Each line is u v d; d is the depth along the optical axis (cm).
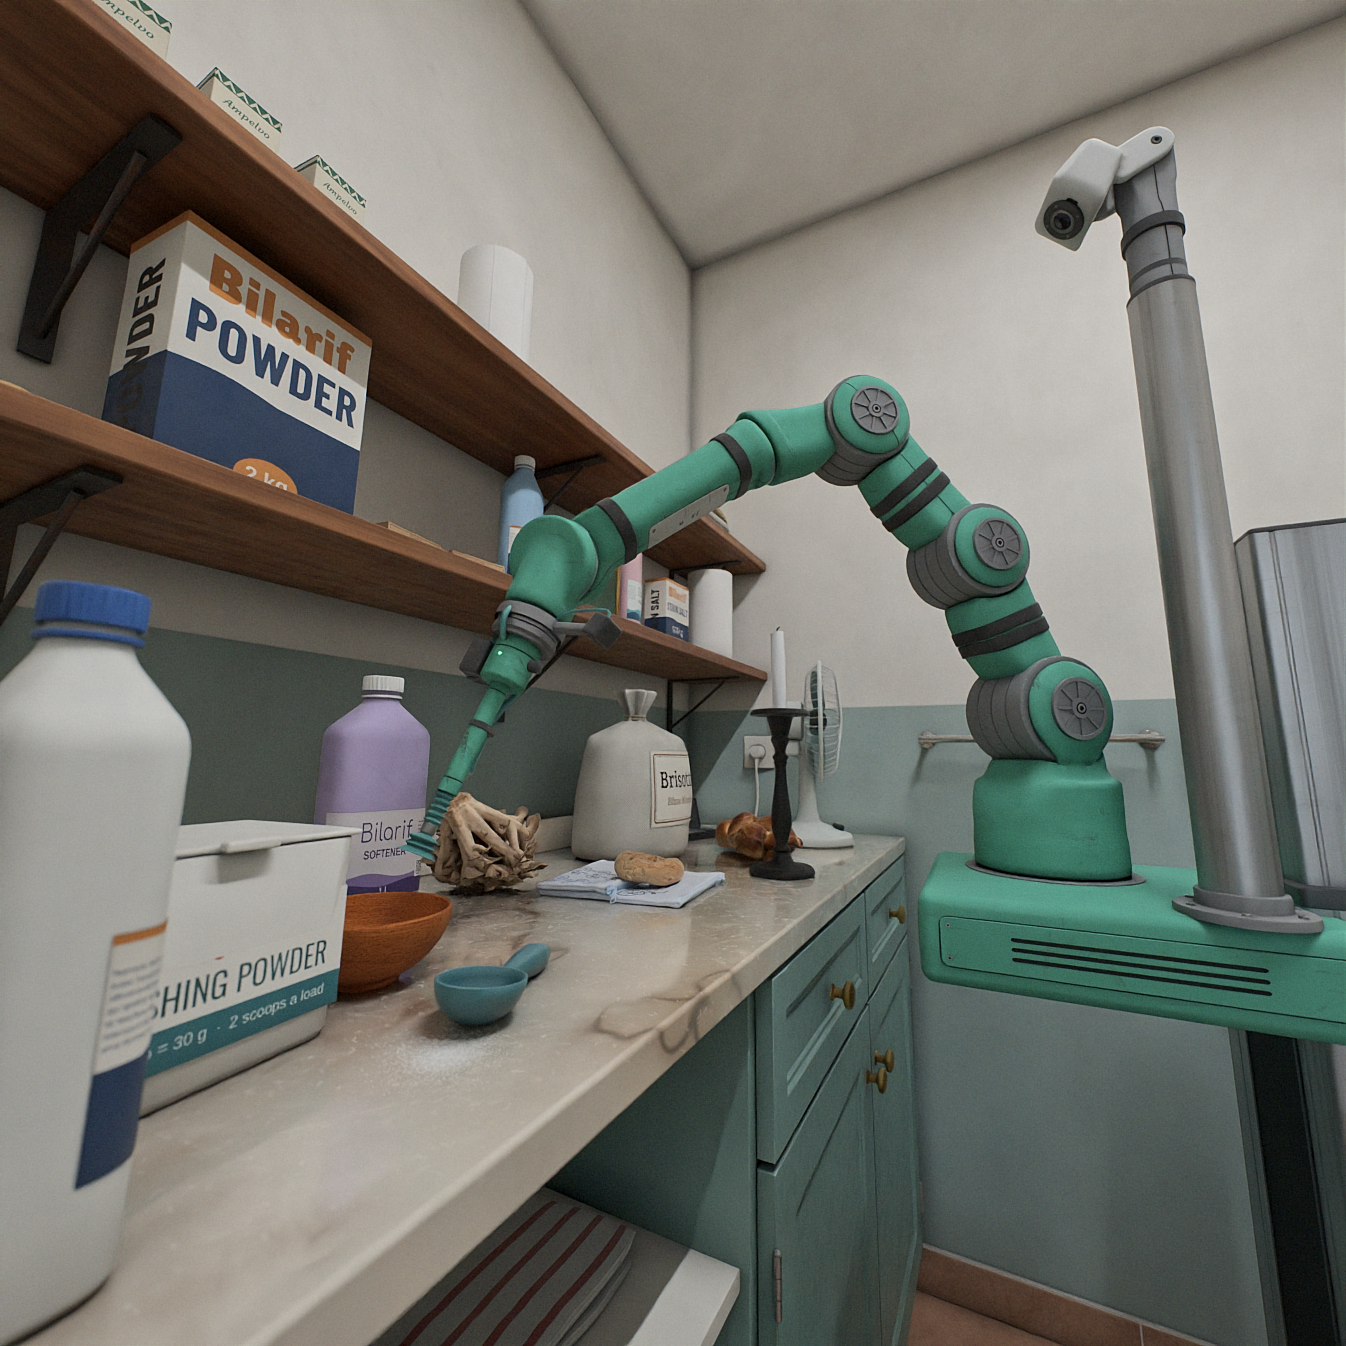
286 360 61.8
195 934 31.4
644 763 102.3
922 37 131.1
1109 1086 117.4
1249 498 121.4
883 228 166.8
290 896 36.1
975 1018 129.1
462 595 78.7
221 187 55.2
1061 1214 117.8
